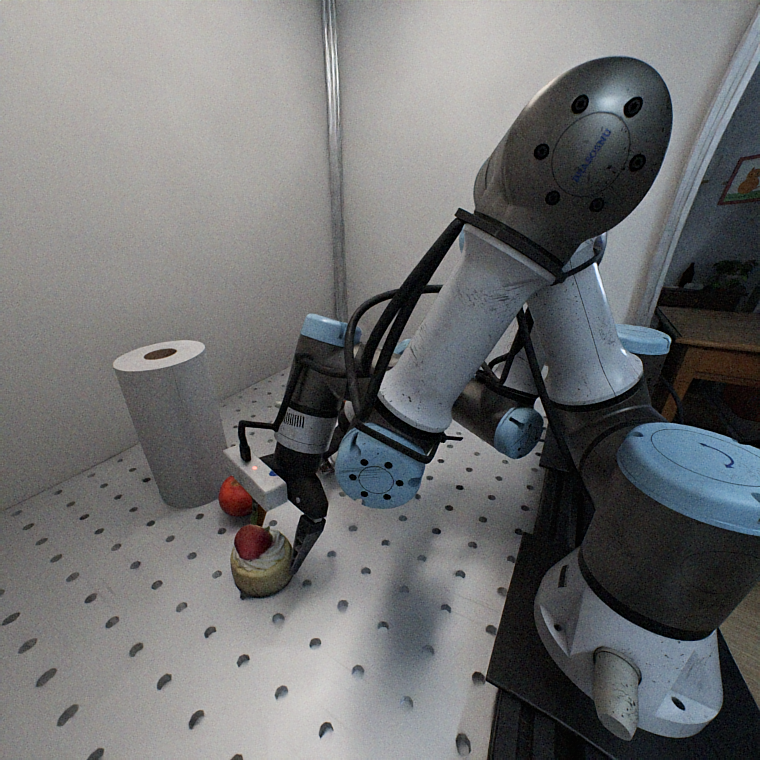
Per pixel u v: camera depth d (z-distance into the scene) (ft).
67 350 1.720
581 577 0.857
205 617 1.161
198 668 1.014
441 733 0.872
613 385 0.893
